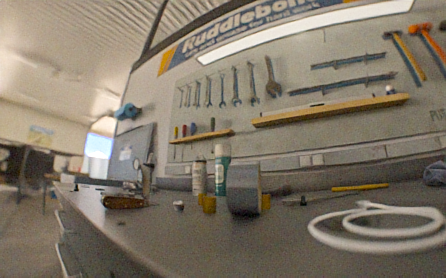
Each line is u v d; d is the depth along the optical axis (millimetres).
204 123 1053
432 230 54
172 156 1145
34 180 2622
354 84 610
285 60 842
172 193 727
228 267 81
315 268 67
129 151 1484
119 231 128
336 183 568
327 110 605
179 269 77
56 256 963
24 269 613
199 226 179
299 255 88
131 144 1504
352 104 547
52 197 2411
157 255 92
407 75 454
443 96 344
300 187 648
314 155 641
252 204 221
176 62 1474
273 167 742
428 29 364
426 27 364
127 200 250
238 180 232
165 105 1385
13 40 2780
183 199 486
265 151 797
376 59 552
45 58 4089
